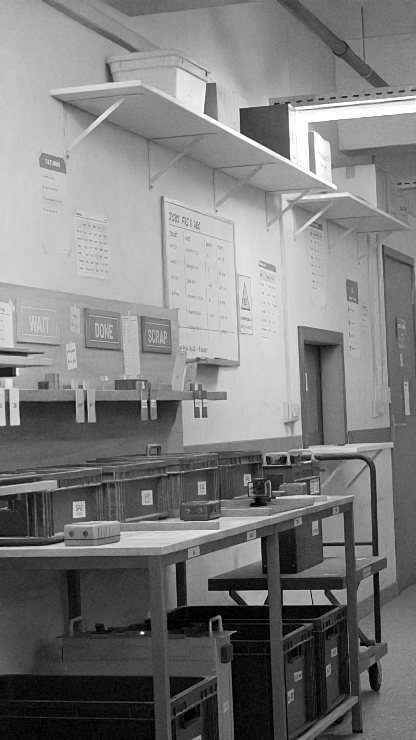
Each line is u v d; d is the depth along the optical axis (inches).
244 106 273.83
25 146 189.18
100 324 201.61
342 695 217.72
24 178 188.48
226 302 262.08
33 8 193.29
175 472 191.46
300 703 197.43
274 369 289.80
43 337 184.42
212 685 162.73
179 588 229.76
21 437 177.99
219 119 226.38
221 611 225.47
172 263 237.03
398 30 341.37
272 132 264.51
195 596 241.12
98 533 151.11
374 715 234.54
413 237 429.88
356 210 321.90
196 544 156.61
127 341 211.16
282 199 298.44
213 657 171.34
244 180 258.66
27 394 163.55
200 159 250.50
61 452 188.52
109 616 207.51
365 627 331.15
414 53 343.60
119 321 208.09
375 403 368.57
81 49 207.60
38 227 191.73
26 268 187.83
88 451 196.53
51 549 150.24
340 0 314.50
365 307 366.87
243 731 189.61
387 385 386.81
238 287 270.15
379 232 363.27
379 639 256.54
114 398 186.89
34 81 192.59
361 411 357.66
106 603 206.74
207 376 251.92
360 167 326.98
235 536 170.17
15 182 185.99
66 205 200.23
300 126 271.09
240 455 215.54
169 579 230.35
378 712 236.75
